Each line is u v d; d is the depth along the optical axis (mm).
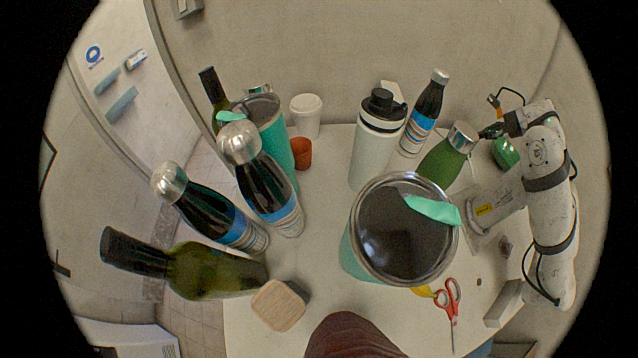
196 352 470
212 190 169
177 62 263
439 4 175
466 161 419
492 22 139
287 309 181
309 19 259
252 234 243
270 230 339
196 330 589
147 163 866
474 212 305
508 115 224
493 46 207
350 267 148
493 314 151
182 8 122
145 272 60
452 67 329
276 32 279
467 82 358
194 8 139
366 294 262
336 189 392
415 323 214
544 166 82
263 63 346
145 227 682
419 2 189
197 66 300
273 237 330
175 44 214
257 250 276
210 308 717
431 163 211
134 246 56
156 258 75
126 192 533
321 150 461
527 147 114
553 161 64
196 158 1462
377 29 277
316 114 398
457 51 278
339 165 431
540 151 87
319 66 372
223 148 117
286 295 193
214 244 983
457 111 472
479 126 518
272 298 189
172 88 1042
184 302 697
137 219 615
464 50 267
